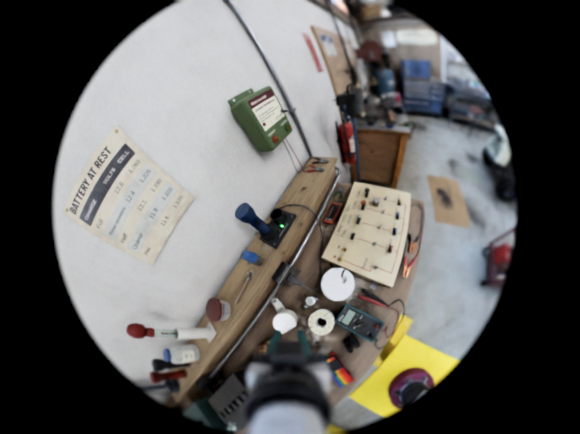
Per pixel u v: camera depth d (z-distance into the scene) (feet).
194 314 1.254
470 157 2.683
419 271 2.598
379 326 0.866
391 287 1.028
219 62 0.777
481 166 2.123
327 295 1.288
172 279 1.017
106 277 0.443
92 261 0.348
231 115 1.135
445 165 3.542
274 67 1.243
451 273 1.885
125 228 0.620
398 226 1.331
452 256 2.097
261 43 0.940
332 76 2.274
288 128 1.403
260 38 0.890
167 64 0.465
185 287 1.146
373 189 1.797
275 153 1.760
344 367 0.756
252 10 0.557
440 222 2.845
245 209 1.165
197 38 0.482
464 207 2.371
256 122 1.115
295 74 1.544
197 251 1.230
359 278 1.373
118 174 0.515
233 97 1.053
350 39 2.871
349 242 1.553
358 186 1.958
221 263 1.508
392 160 3.402
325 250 1.642
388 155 3.370
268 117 1.186
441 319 1.385
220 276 1.527
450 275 1.879
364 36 3.944
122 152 0.499
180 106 0.740
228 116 1.115
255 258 1.332
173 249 1.013
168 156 0.821
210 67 0.748
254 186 1.644
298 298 1.553
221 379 0.954
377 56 3.078
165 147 0.778
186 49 0.491
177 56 0.480
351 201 1.872
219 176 1.258
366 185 1.896
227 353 1.088
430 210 3.274
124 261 0.613
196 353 0.884
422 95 4.567
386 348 1.148
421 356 0.451
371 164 4.107
